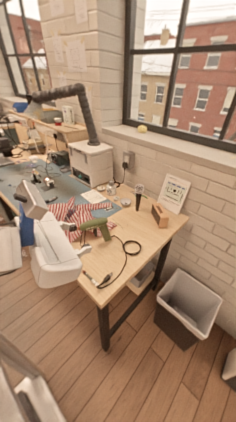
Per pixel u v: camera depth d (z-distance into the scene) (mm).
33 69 1843
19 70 2043
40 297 1339
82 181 1224
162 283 1499
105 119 1206
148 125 1190
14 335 1141
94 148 1097
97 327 1202
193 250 1122
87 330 1184
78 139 1227
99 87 1072
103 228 745
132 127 1277
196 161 858
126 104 1237
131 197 1133
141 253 769
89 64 1049
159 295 1038
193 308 1222
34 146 1567
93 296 602
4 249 248
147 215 991
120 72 1130
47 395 851
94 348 1109
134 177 1203
